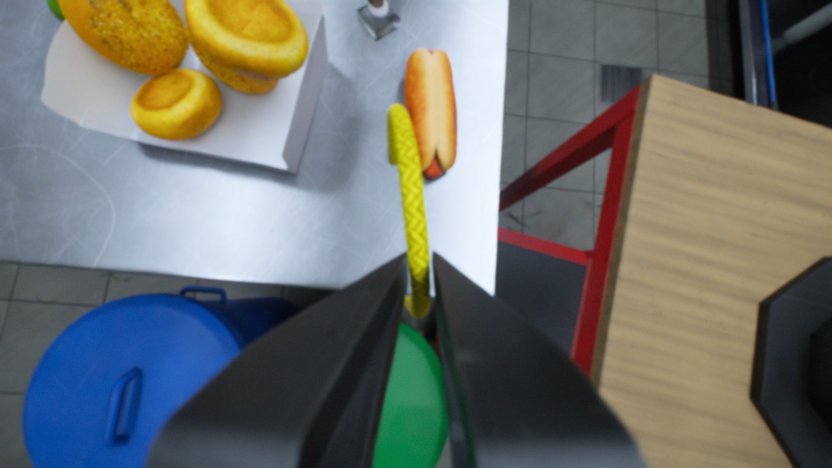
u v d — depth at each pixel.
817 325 0.267
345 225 0.289
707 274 0.275
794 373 0.260
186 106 0.243
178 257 0.274
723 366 0.265
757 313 0.274
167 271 0.272
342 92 0.306
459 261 0.293
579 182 1.265
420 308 0.111
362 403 0.075
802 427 0.254
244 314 0.720
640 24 1.388
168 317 0.547
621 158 0.312
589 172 1.274
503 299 0.923
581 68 1.335
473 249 0.296
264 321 0.779
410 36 0.320
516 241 1.054
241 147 0.290
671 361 0.262
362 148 0.300
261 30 0.208
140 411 0.519
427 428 0.557
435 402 0.564
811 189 0.295
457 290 0.076
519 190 0.605
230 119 0.293
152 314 0.546
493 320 0.062
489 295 0.073
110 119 0.261
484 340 0.056
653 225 0.277
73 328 0.536
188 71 0.263
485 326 0.060
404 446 0.549
